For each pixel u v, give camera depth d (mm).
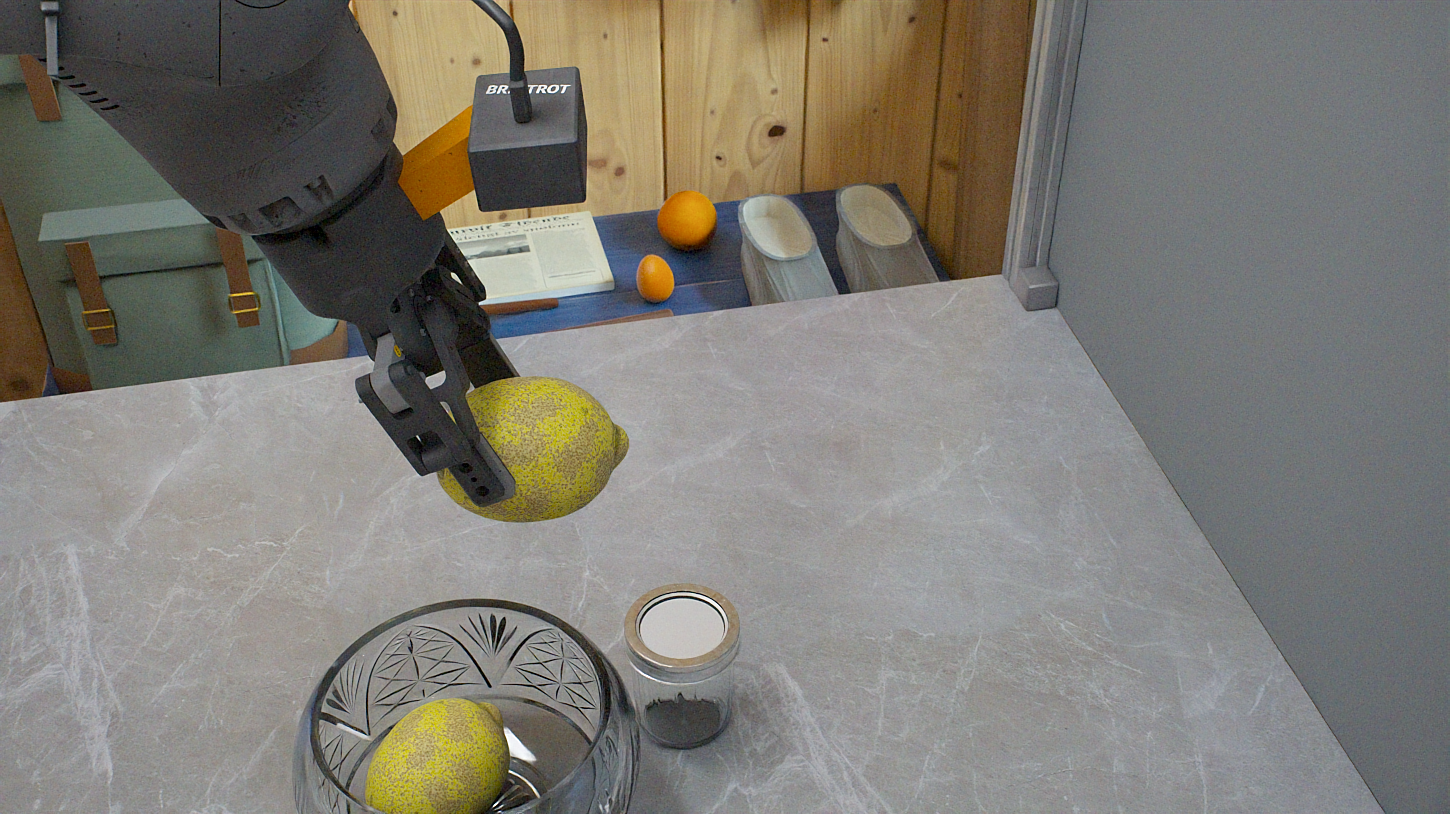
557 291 1929
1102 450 1290
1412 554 953
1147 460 1281
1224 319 1139
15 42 550
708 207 1981
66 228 1581
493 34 1896
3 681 1102
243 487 1253
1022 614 1153
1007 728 1073
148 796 1029
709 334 1407
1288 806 1026
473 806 952
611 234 2041
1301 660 1098
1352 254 972
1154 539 1212
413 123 1945
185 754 1055
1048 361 1378
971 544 1207
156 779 1039
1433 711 954
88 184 1594
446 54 1899
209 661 1117
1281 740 1066
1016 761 1052
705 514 1231
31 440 1296
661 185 2071
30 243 1633
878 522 1225
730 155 2065
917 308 1437
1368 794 1033
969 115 2010
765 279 1874
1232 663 1118
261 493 1248
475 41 1897
